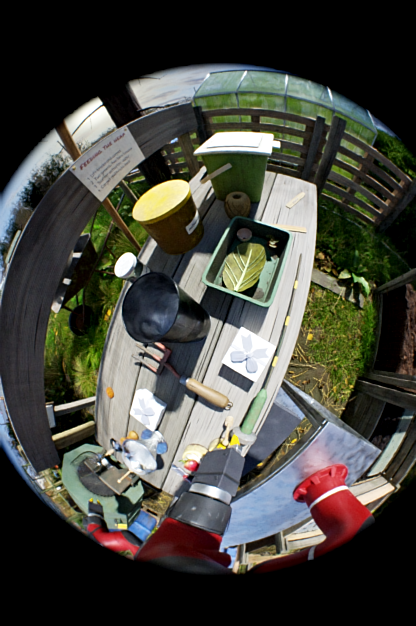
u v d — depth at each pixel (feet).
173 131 0.708
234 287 1.184
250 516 0.719
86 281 3.554
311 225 1.229
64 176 0.263
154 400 1.119
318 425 0.952
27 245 0.276
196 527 0.176
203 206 1.452
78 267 2.912
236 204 1.104
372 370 2.614
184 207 0.910
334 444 0.805
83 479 0.785
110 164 0.519
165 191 0.892
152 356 1.219
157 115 0.396
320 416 1.016
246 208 1.162
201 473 0.530
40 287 0.485
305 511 0.598
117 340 1.348
